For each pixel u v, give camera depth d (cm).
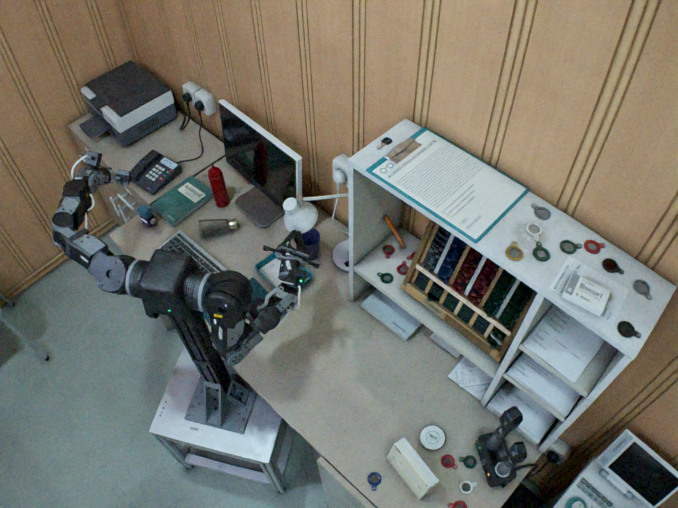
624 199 103.9
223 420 180.7
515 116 112.7
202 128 233.8
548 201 120.4
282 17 150.1
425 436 148.3
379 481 142.1
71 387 239.5
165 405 185.4
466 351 143.9
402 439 139.3
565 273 107.2
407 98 134.3
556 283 105.8
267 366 164.3
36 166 240.8
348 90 149.7
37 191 248.9
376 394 158.1
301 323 173.3
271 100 183.8
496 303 134.5
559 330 124.0
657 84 83.9
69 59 222.5
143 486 212.2
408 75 128.9
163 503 208.0
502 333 137.4
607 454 142.1
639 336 97.5
